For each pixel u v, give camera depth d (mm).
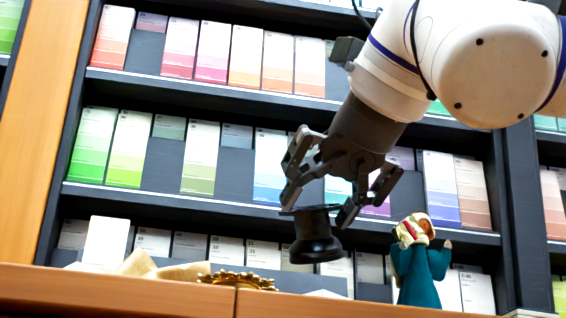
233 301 689
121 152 1153
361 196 893
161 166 1153
